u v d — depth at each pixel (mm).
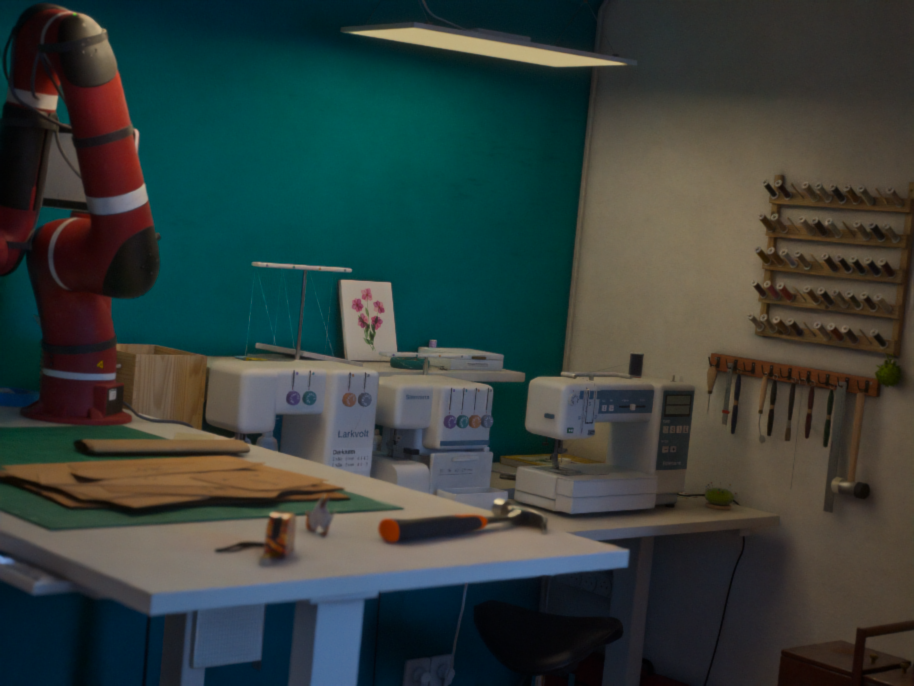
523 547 2405
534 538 2482
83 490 2427
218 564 2108
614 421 3944
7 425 3108
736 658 4274
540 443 4705
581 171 4687
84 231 3095
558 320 4696
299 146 4042
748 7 4290
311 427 3591
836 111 4087
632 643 4360
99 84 2935
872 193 4007
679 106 4450
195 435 3197
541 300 4643
